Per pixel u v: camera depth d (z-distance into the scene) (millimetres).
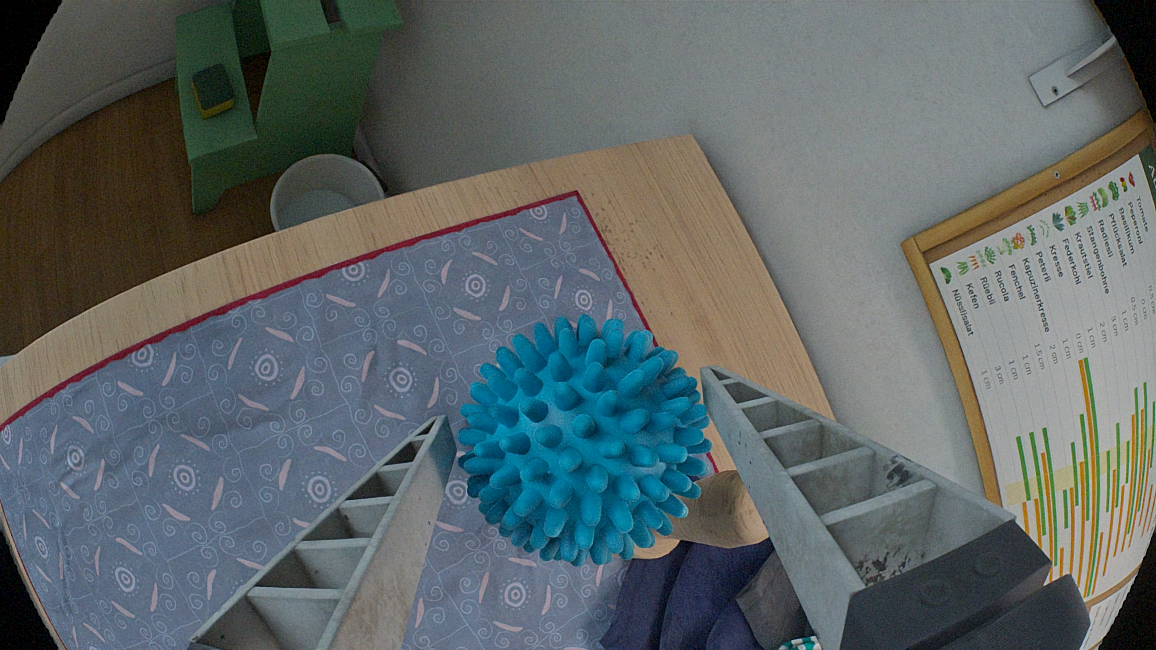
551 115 646
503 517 131
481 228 339
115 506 181
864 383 459
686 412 134
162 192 859
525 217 359
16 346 569
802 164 436
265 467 235
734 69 448
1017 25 235
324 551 88
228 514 217
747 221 501
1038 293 298
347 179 947
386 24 705
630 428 126
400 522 99
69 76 589
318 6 650
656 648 294
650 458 122
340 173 933
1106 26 121
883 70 346
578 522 129
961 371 367
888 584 54
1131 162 181
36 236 642
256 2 829
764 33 410
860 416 472
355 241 296
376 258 299
